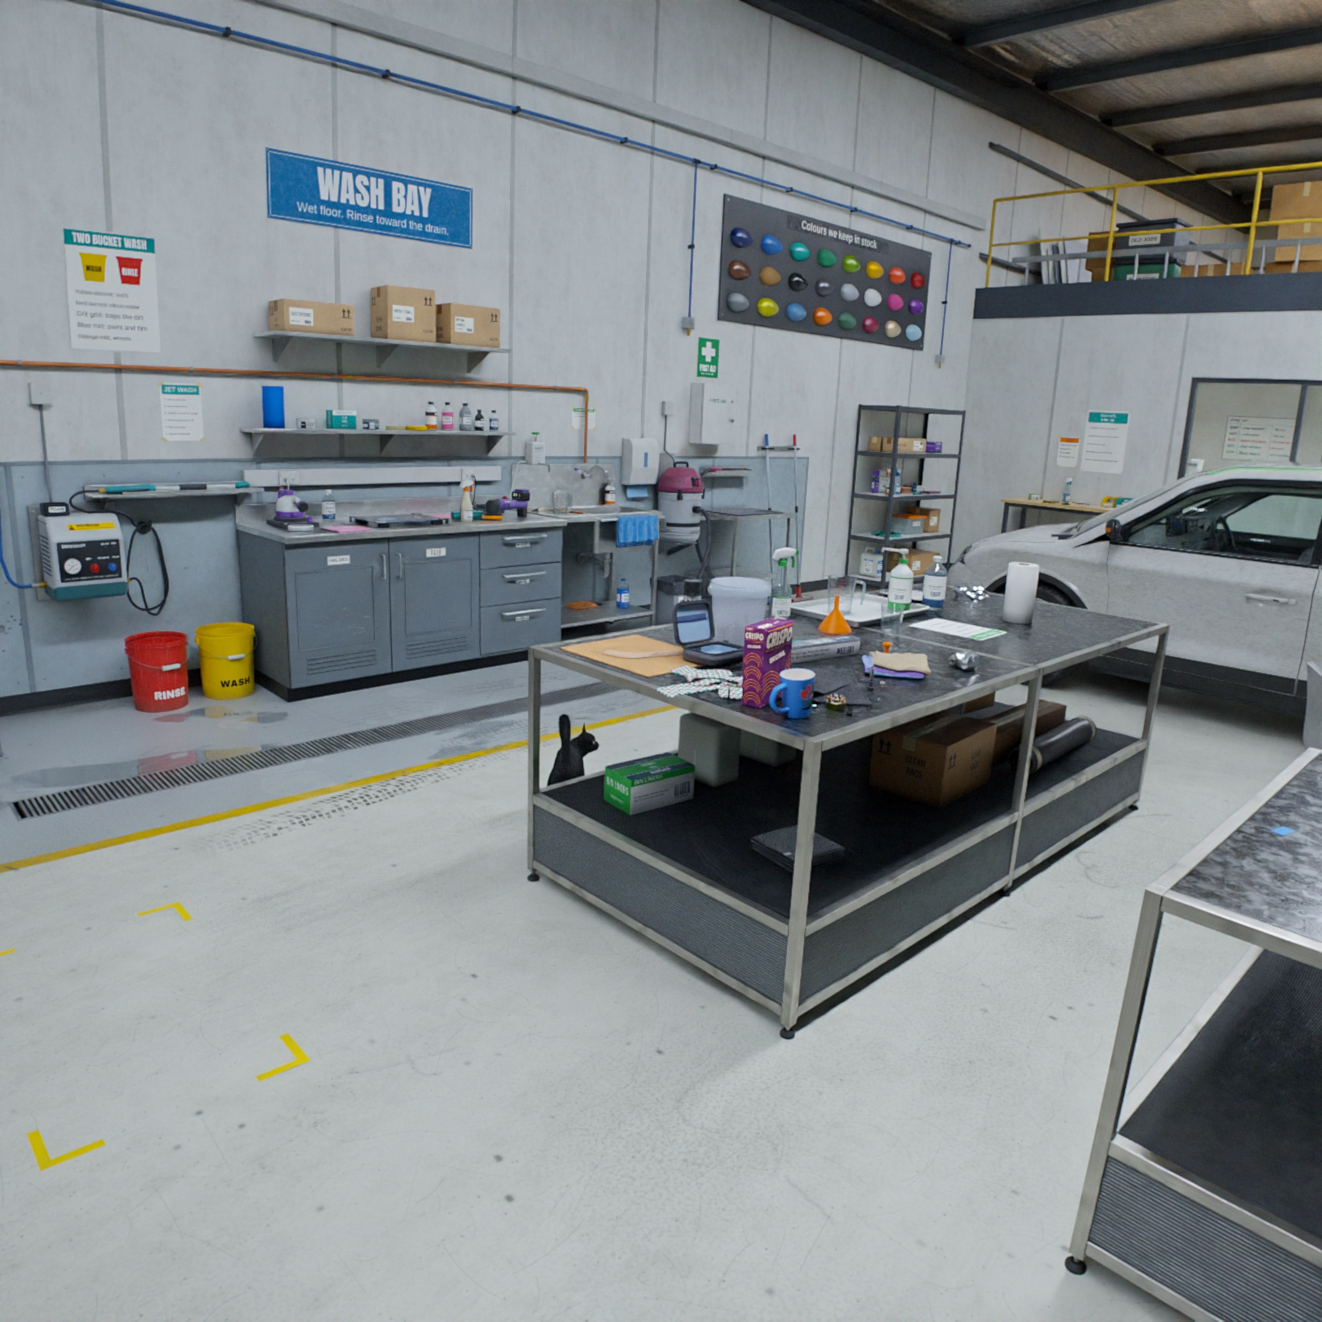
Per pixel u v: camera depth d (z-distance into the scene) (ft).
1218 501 21.103
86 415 15.172
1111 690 19.523
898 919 9.003
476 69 18.527
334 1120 6.867
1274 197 27.285
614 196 21.458
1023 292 31.338
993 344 32.399
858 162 27.008
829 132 25.918
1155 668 12.799
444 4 17.783
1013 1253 5.920
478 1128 6.871
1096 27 27.168
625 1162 6.611
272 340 16.967
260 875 10.453
